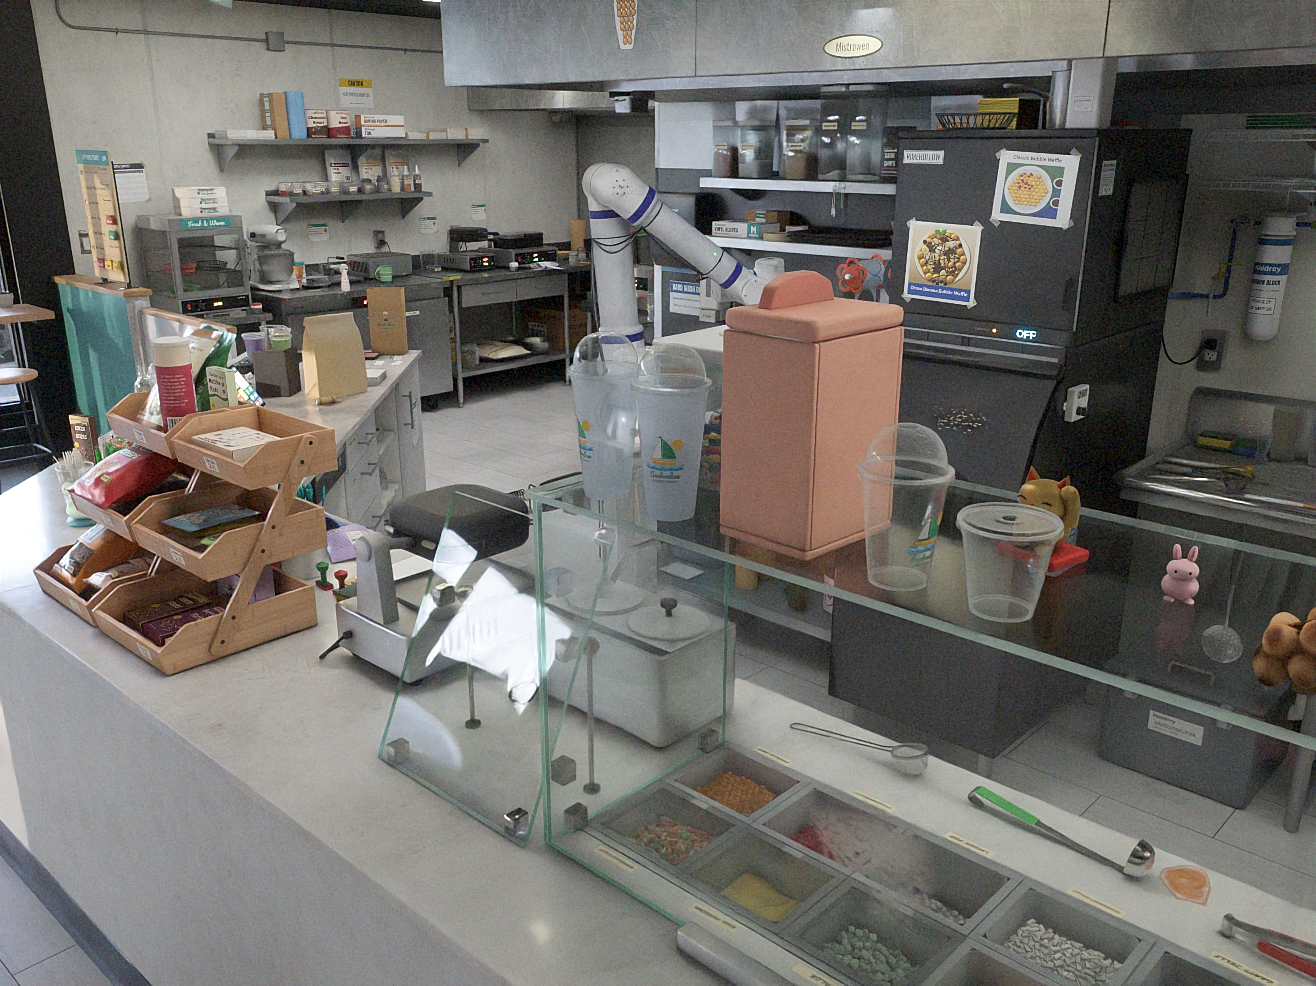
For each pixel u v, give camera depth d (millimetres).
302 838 1756
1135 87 3511
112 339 6172
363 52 7644
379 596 2100
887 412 1278
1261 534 3592
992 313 3144
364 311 7222
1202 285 3545
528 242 8370
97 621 2336
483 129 8148
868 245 3986
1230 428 3527
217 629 2210
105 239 6055
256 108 7191
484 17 3856
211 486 2489
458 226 8454
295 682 2138
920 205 3220
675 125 4837
